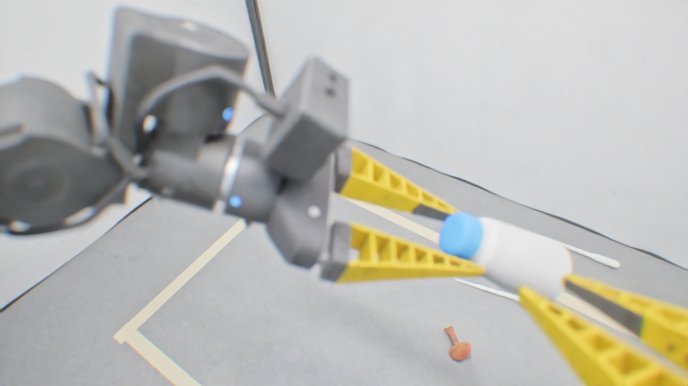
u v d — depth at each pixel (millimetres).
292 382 615
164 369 634
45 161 190
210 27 251
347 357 640
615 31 569
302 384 613
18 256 708
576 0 569
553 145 735
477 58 719
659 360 616
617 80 610
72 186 204
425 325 674
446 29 712
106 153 207
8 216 194
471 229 308
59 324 694
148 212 881
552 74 654
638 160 665
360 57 865
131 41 191
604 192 740
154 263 783
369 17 791
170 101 220
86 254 803
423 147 927
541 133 732
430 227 825
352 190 324
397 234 815
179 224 853
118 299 728
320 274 267
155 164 240
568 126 697
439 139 882
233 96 239
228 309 707
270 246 804
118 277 762
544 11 604
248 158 258
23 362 646
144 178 245
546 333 217
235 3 910
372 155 993
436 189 902
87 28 668
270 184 259
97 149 207
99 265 783
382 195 328
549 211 837
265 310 704
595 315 674
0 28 564
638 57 575
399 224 833
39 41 614
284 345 658
